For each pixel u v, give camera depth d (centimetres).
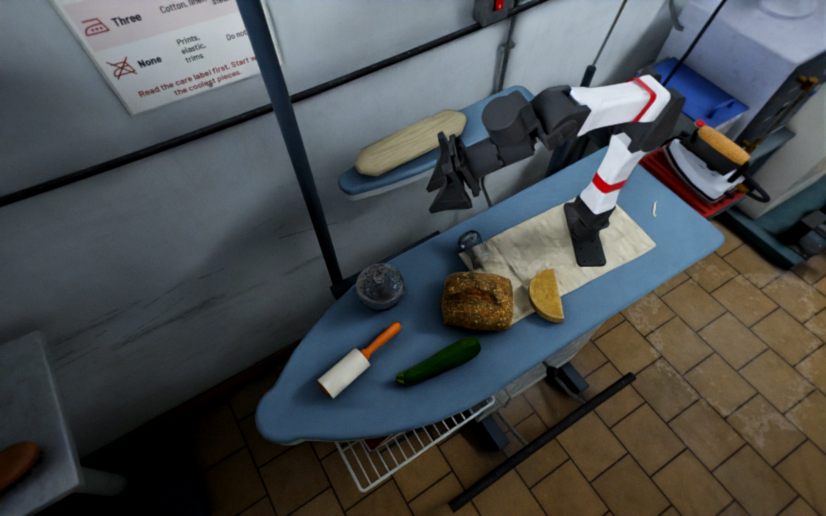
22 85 77.8
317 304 181.0
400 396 101.7
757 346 207.7
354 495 175.1
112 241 108.3
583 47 151.8
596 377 199.1
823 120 190.9
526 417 190.2
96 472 156.0
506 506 174.2
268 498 174.4
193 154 102.5
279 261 147.2
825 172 236.2
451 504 159.3
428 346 107.6
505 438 177.4
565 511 173.9
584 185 132.6
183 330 147.2
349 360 100.3
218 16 84.5
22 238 96.9
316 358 105.7
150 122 92.4
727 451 185.8
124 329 132.5
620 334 209.1
